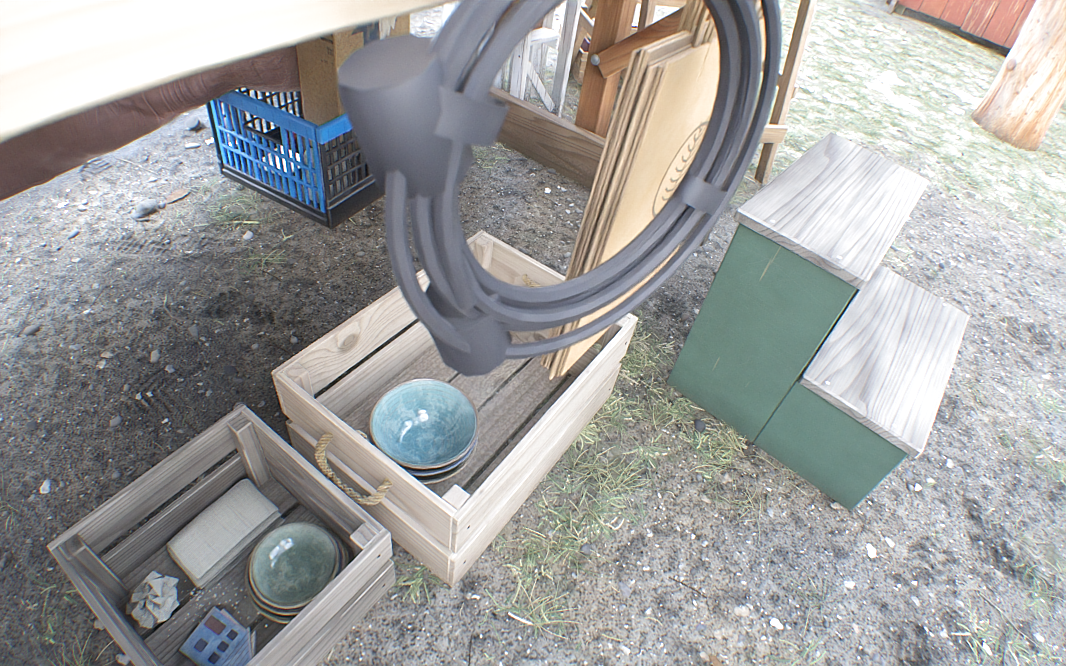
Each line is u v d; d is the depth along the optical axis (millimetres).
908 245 1564
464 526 658
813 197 868
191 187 1285
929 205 1761
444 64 173
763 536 882
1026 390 1212
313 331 1041
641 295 329
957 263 1542
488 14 169
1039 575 883
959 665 764
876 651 771
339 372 840
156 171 1310
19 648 603
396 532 772
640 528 865
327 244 1213
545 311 284
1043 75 2129
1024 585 867
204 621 659
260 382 947
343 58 1258
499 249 987
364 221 1285
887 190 928
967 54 3363
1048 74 2115
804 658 755
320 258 1179
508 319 261
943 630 802
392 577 738
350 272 1163
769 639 769
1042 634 806
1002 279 1525
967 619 817
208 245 1158
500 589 772
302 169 1180
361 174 1260
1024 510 977
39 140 928
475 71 178
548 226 1372
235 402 912
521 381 1018
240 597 701
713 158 300
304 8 158
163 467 666
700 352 986
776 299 844
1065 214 1918
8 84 107
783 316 850
